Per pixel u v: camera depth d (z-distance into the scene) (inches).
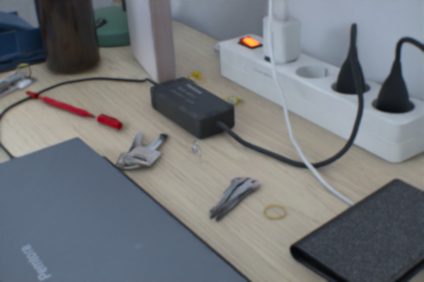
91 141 24.65
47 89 29.59
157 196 20.77
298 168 21.84
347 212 18.28
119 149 23.91
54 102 27.67
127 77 30.55
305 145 23.30
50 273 16.26
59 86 30.04
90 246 17.19
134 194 19.44
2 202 19.49
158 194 20.88
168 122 25.76
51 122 26.45
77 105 27.88
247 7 33.92
